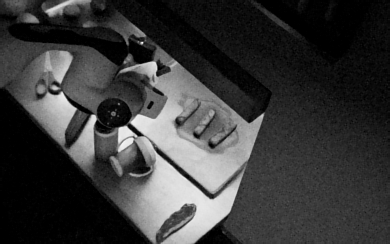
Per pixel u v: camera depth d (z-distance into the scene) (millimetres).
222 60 1118
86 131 1603
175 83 1743
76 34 1128
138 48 1724
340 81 933
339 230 1156
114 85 1216
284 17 909
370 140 954
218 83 1124
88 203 2338
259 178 1278
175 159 1577
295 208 1234
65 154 1567
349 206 1090
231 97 1117
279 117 1105
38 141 2399
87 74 1178
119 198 1489
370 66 869
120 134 1610
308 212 1205
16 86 1669
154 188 1519
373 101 902
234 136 1649
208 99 1721
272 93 1081
